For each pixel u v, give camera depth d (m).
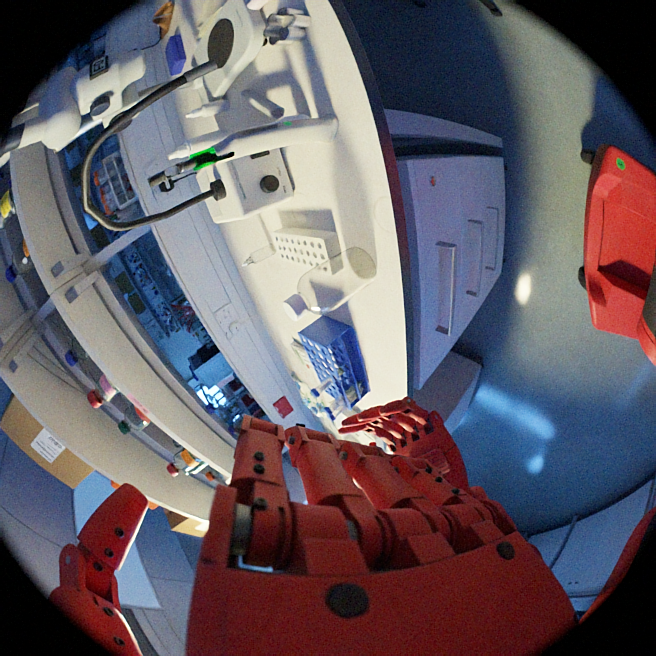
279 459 0.058
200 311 0.849
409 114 0.238
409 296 0.333
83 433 0.464
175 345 6.514
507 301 0.971
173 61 0.223
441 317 0.501
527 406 1.139
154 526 1.281
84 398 0.577
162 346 6.229
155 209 0.596
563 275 0.653
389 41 0.452
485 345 1.229
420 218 0.320
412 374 0.444
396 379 0.463
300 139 0.207
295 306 0.284
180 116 0.462
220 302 0.893
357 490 0.051
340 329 0.480
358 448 0.081
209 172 0.304
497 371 1.240
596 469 0.691
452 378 1.225
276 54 0.163
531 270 0.781
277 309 0.778
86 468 0.425
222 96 0.291
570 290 0.651
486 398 1.426
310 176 0.305
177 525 0.755
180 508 0.726
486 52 0.255
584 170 0.329
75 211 0.507
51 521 0.327
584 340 0.667
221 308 0.895
